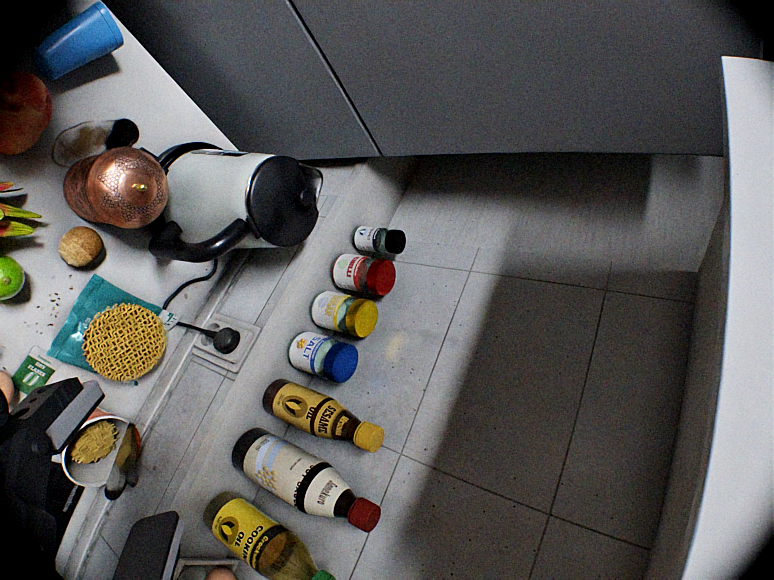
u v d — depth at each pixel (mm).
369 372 610
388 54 452
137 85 504
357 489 524
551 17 342
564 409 471
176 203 517
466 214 700
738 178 204
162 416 577
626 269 525
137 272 555
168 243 472
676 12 288
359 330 579
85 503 521
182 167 520
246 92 610
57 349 474
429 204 751
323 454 571
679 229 525
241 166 472
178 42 554
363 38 444
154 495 507
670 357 448
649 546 364
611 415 445
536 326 538
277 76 553
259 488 584
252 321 599
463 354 561
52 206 446
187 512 481
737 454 146
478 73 431
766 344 161
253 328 580
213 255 444
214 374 576
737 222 193
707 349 340
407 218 756
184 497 478
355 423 499
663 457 401
